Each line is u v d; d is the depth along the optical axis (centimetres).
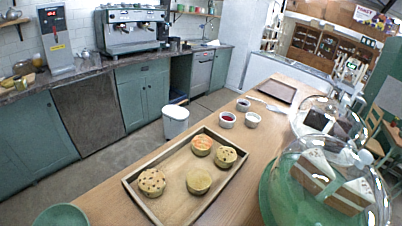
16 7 65.2
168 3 180.0
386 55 140.9
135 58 135.5
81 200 29.7
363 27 406.7
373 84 166.5
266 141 58.5
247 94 92.3
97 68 107.5
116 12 106.4
